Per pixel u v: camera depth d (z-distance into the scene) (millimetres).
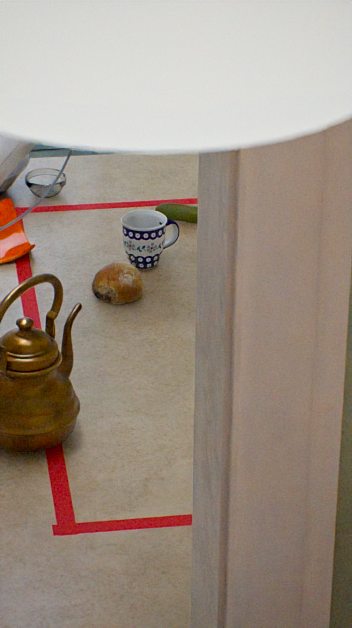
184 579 2747
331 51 466
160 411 3174
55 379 3034
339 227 1887
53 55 460
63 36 455
